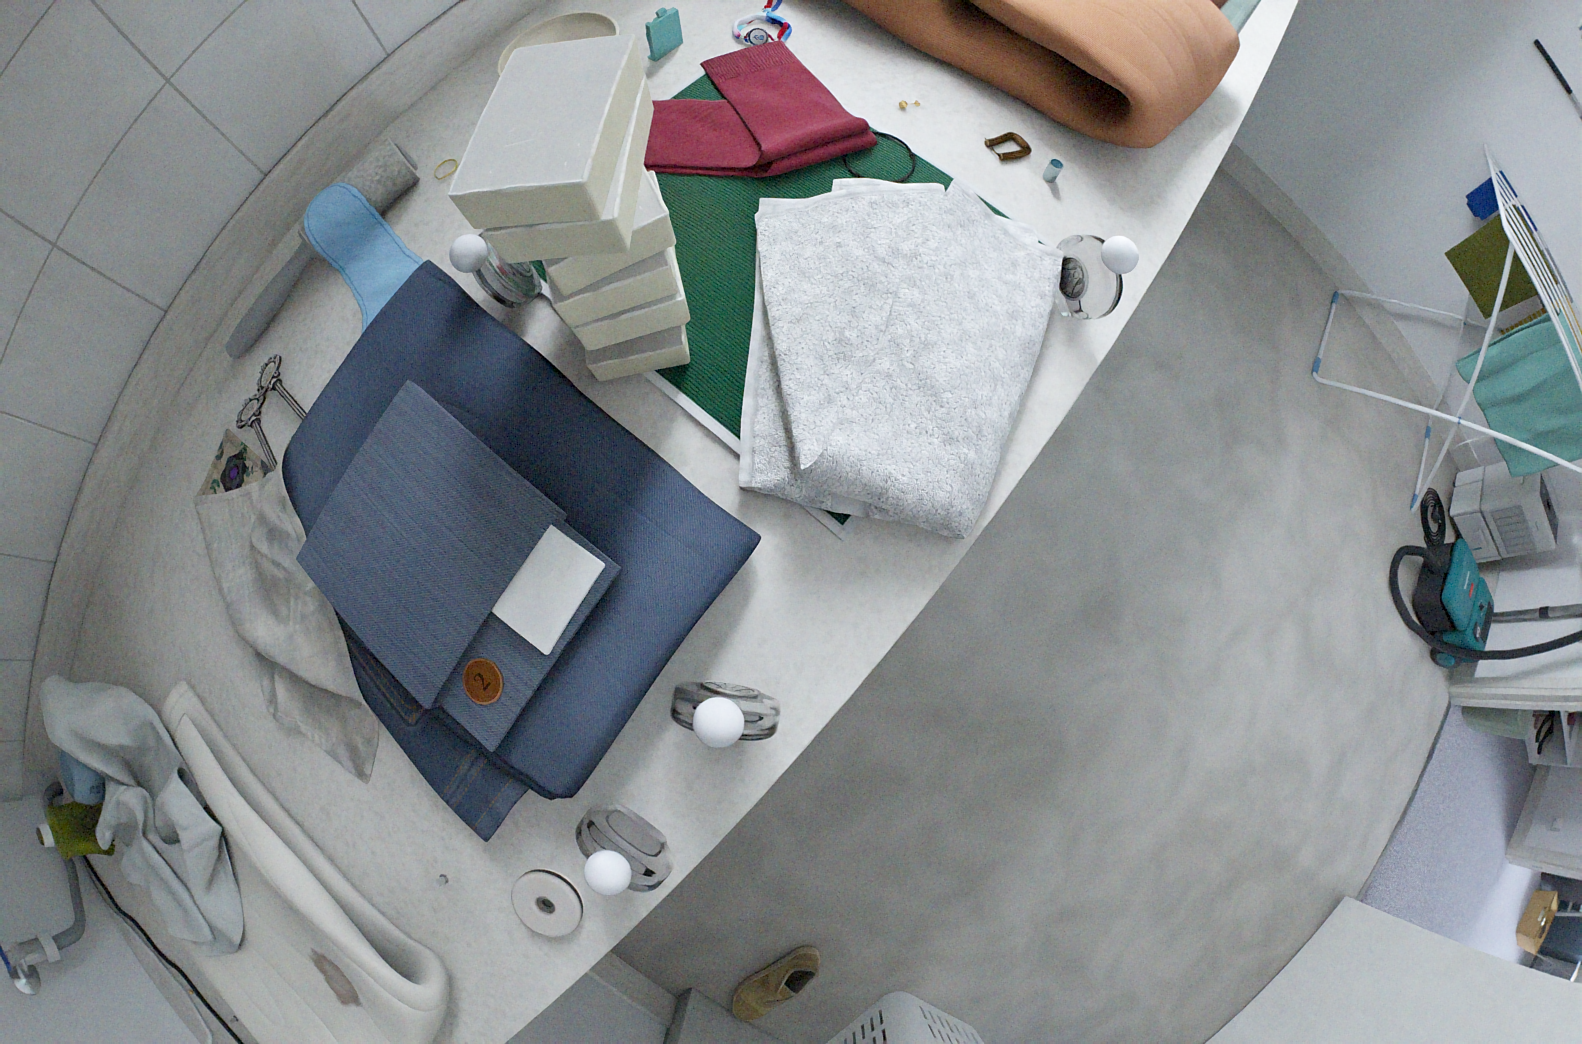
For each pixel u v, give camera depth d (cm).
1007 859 116.1
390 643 26.9
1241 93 41.1
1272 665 122.1
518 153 18.2
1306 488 129.2
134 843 25.5
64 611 28.8
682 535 30.6
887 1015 101.6
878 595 33.4
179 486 34.1
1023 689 121.9
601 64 18.9
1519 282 60.3
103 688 26.8
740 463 33.3
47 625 26.4
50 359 19.6
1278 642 123.0
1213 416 131.6
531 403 31.7
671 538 30.5
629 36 19.2
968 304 32.2
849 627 33.2
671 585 29.8
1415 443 132.4
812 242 34.2
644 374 34.8
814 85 37.9
